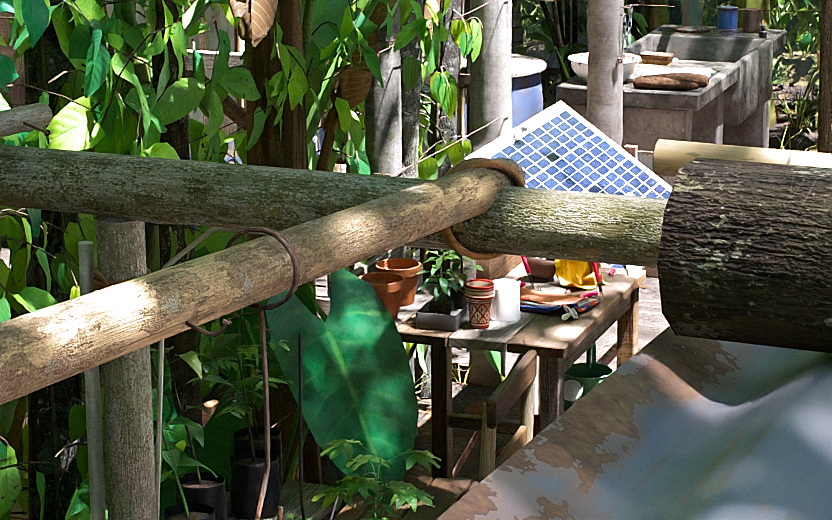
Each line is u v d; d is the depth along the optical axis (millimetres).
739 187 845
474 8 7460
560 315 5811
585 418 770
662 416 811
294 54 5801
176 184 2206
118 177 2229
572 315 5747
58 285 4967
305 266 1681
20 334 1303
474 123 7558
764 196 839
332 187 2154
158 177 2215
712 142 9537
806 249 824
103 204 2242
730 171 853
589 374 6313
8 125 2257
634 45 10094
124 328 1410
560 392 5599
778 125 11650
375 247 1820
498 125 7530
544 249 2089
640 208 2054
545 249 2089
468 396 7664
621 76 8924
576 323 5738
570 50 11955
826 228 822
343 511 5408
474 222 2101
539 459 720
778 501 686
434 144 7105
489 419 5109
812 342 845
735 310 843
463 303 5856
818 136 10677
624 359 6286
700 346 898
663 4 11977
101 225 2255
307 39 6138
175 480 4815
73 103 4617
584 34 13325
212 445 5161
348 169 7990
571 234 2069
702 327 861
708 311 849
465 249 2117
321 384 4993
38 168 2261
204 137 5376
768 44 10120
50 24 4851
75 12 4201
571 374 6301
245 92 5189
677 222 846
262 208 2177
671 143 1970
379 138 6645
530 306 5835
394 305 5760
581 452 742
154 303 1453
